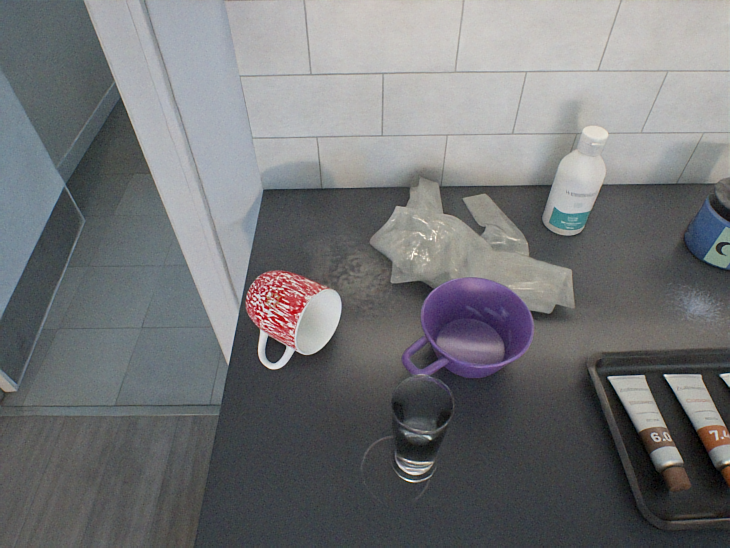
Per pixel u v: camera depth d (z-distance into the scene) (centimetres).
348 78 70.0
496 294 62.3
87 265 200.5
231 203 87.6
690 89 71.4
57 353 172.5
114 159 249.0
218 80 70.8
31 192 178.5
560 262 72.5
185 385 163.6
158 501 139.2
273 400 58.5
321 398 58.6
